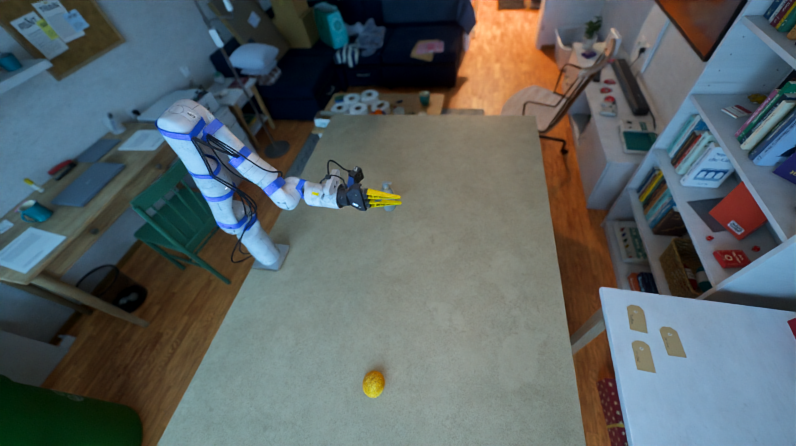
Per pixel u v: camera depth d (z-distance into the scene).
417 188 1.509
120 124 2.221
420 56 3.118
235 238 2.399
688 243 1.403
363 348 1.063
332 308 1.168
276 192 0.888
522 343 1.015
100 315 2.104
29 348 1.812
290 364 1.058
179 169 1.641
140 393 1.754
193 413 0.996
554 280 1.138
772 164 1.029
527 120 1.743
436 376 0.983
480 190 1.455
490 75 3.482
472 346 1.027
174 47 2.601
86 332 2.035
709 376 0.893
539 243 1.242
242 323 1.172
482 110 3.073
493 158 1.581
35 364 1.830
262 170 0.862
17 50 1.728
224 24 2.858
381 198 0.871
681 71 1.882
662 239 1.562
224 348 1.119
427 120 1.852
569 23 3.471
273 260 1.301
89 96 2.065
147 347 1.922
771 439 0.794
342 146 1.787
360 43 3.190
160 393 1.742
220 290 2.120
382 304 1.155
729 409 0.841
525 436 0.863
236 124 2.656
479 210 1.381
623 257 1.824
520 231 1.287
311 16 3.411
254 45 2.802
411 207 1.438
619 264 1.818
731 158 1.083
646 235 1.586
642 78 2.331
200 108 0.773
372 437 0.902
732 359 0.912
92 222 1.668
